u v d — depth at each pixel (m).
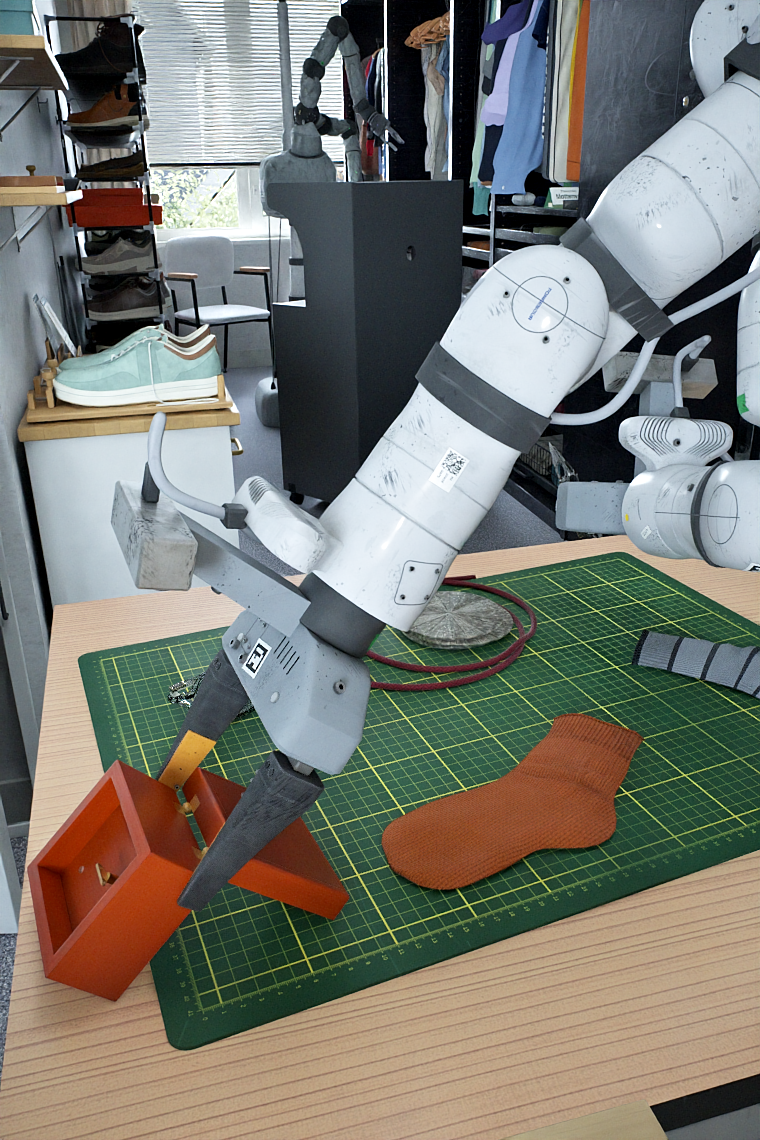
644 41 2.318
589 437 2.854
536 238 3.115
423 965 0.498
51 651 0.845
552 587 0.953
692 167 0.442
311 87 4.083
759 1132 0.475
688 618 0.881
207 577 0.451
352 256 2.991
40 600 1.693
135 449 1.637
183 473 1.676
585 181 2.693
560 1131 0.310
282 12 4.157
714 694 0.752
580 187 2.726
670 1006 0.474
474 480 0.465
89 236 5.677
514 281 0.438
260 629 0.513
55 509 1.640
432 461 0.460
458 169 3.824
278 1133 0.414
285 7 4.153
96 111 3.220
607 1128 0.310
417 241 3.214
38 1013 0.476
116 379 1.614
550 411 0.454
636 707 0.736
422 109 4.638
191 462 1.672
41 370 2.036
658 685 0.767
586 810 0.601
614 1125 0.311
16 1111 0.426
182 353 1.636
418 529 0.464
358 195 2.937
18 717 1.684
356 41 5.343
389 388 3.289
